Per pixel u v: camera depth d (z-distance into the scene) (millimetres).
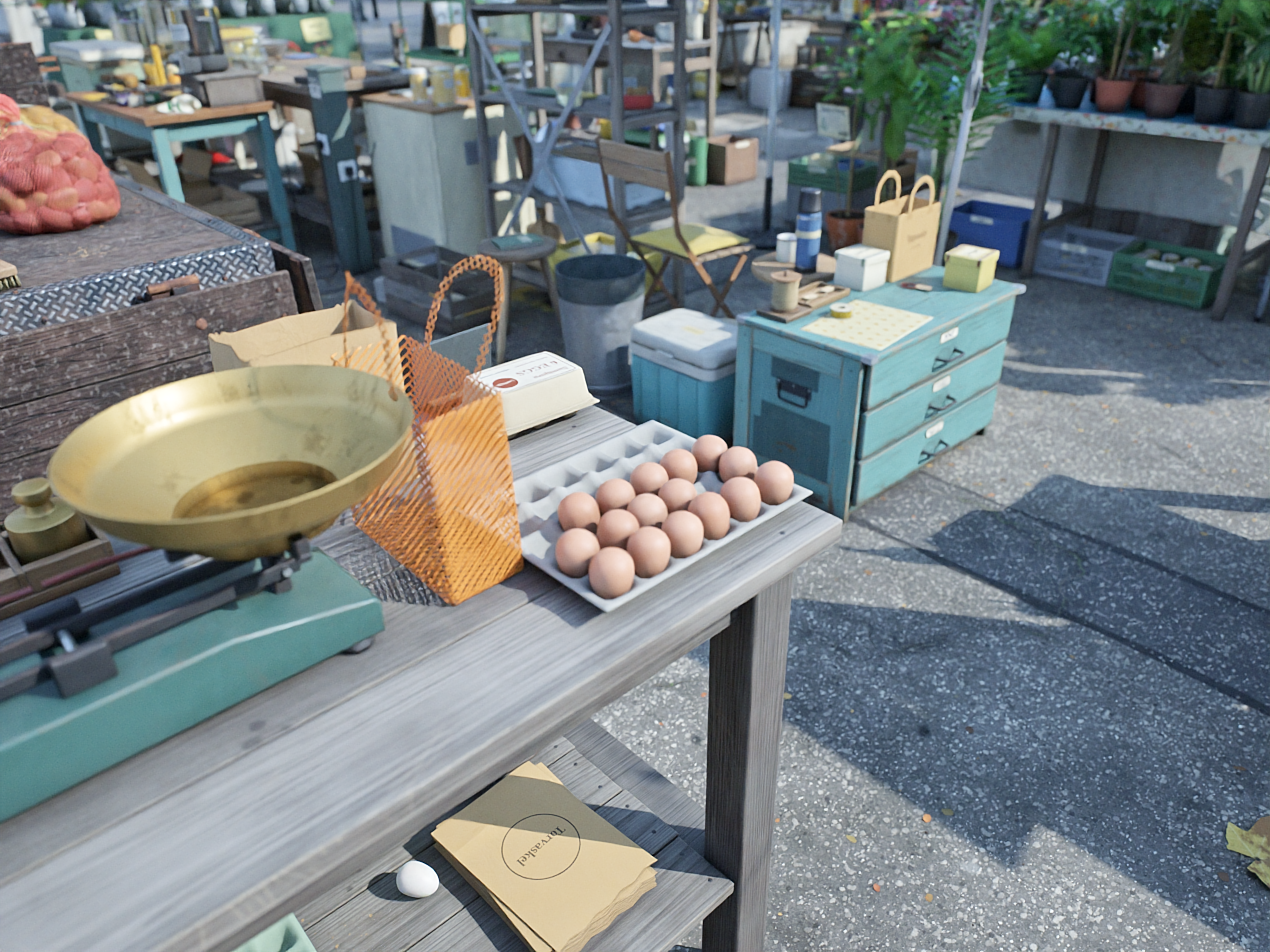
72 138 2306
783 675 1143
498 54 7335
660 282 3646
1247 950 1487
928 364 2554
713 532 967
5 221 2234
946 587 2327
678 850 1315
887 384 2438
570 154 3800
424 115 3991
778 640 1103
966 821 1713
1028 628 2184
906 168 5251
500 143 4226
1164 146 4404
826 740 1892
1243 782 1779
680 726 1933
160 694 728
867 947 1503
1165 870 1616
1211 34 3667
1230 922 1529
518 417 1186
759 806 1226
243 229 2359
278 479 853
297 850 669
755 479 1031
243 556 742
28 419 1869
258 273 2173
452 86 4005
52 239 2226
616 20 3204
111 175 2824
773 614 1073
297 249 5045
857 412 2421
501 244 3498
